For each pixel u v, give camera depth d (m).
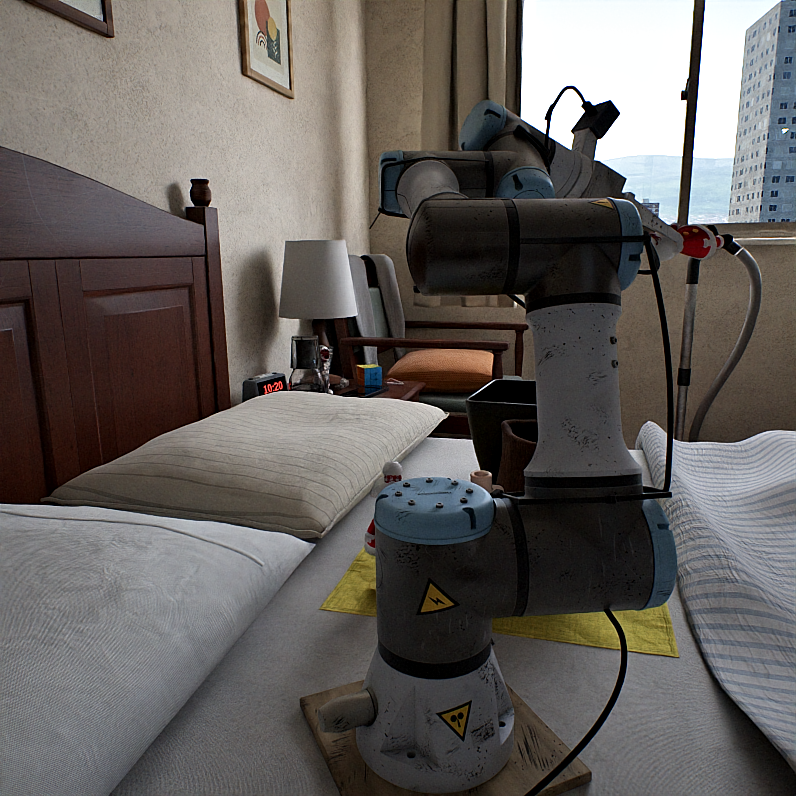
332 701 0.499
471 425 1.045
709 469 1.179
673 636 0.686
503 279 0.507
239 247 1.752
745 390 2.572
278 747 0.540
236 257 1.739
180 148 1.477
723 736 0.545
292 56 1.973
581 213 0.502
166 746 0.542
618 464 0.486
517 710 0.565
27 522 0.692
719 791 0.490
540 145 0.723
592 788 0.494
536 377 0.527
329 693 0.590
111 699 0.461
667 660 0.647
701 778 0.502
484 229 0.492
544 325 0.513
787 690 0.590
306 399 1.338
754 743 0.537
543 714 0.574
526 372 2.777
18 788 0.380
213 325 1.526
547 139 0.754
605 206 0.508
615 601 0.485
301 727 0.562
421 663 0.480
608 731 0.553
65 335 1.094
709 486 1.104
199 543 0.667
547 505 0.493
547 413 0.511
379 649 0.513
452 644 0.476
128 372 1.254
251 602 0.638
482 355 2.375
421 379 2.227
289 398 1.332
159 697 0.498
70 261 1.097
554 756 0.513
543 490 0.496
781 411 2.554
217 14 1.598
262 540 0.719
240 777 0.509
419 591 0.467
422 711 0.480
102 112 1.234
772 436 1.221
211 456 0.968
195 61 1.518
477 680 0.490
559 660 0.650
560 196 0.799
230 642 0.606
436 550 0.458
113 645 0.499
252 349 1.848
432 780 0.477
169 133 1.435
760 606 0.700
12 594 0.549
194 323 1.466
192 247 1.433
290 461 0.957
